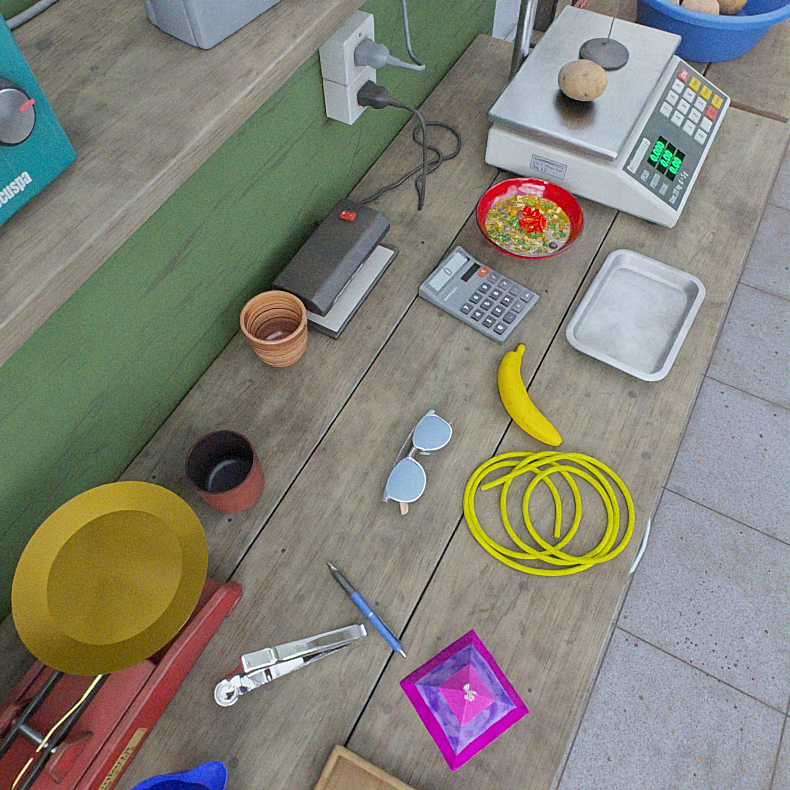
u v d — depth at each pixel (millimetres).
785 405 1832
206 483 802
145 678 637
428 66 1151
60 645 560
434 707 667
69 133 400
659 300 950
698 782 1377
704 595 1572
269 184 855
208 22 427
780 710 1444
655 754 1404
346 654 713
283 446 842
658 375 862
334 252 906
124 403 773
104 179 379
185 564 596
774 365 1900
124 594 585
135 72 430
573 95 973
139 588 587
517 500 800
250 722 680
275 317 902
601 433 844
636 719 1439
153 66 434
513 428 850
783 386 1864
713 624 1538
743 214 1038
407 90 1115
